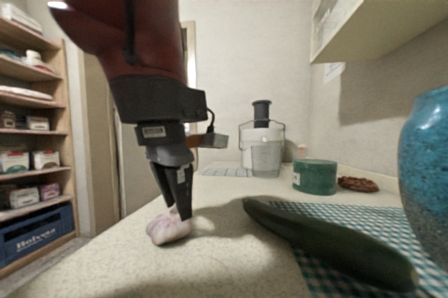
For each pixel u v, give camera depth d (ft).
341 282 0.420
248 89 2.898
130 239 0.610
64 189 3.693
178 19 0.425
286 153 2.874
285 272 0.455
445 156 0.369
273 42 2.764
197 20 2.955
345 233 0.438
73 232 3.669
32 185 3.352
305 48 2.687
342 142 1.826
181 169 0.505
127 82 0.424
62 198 3.473
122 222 0.739
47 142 3.668
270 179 1.579
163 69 0.449
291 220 0.566
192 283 0.420
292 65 2.742
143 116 0.447
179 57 0.492
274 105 2.844
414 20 0.895
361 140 1.530
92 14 0.320
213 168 2.188
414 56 1.058
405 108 1.114
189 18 2.977
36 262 2.994
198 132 3.123
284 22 2.710
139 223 0.730
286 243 0.585
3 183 3.247
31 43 3.218
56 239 3.377
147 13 0.325
